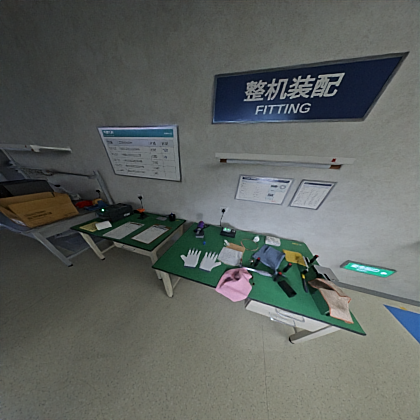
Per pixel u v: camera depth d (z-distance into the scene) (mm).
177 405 659
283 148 842
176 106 889
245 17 601
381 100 619
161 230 1225
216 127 888
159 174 1251
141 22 711
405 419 657
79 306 1061
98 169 1475
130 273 1387
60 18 807
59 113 1205
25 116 1352
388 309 1174
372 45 546
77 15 775
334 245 1127
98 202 1554
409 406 694
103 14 738
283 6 556
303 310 617
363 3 502
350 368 815
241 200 1150
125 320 988
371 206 878
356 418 652
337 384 751
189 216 1464
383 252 1032
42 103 1199
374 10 503
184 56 736
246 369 787
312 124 737
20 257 1510
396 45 530
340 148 759
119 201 1699
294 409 667
